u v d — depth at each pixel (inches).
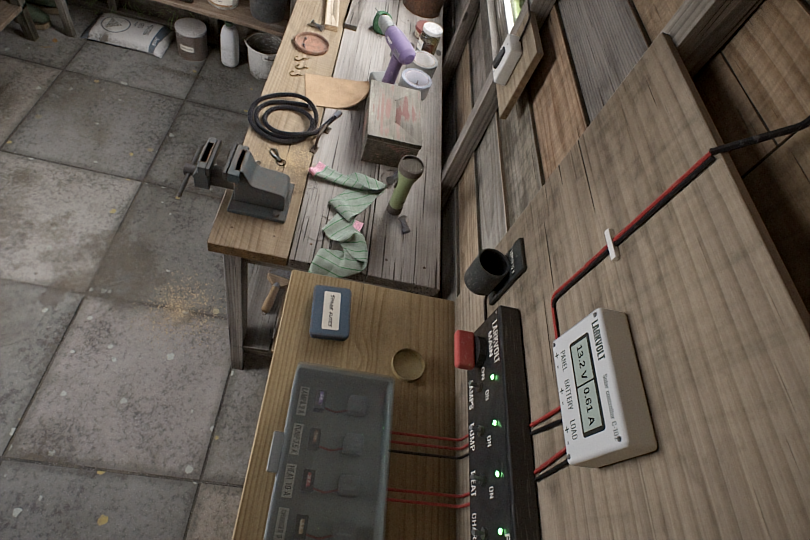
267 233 43.77
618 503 16.68
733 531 12.46
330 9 65.62
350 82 58.98
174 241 78.25
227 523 58.96
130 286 72.13
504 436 23.13
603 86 27.75
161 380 66.04
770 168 16.15
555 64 34.56
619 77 26.15
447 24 80.16
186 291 74.11
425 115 59.59
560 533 19.51
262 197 43.45
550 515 20.43
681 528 14.01
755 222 13.73
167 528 57.08
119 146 85.67
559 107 32.65
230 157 41.35
